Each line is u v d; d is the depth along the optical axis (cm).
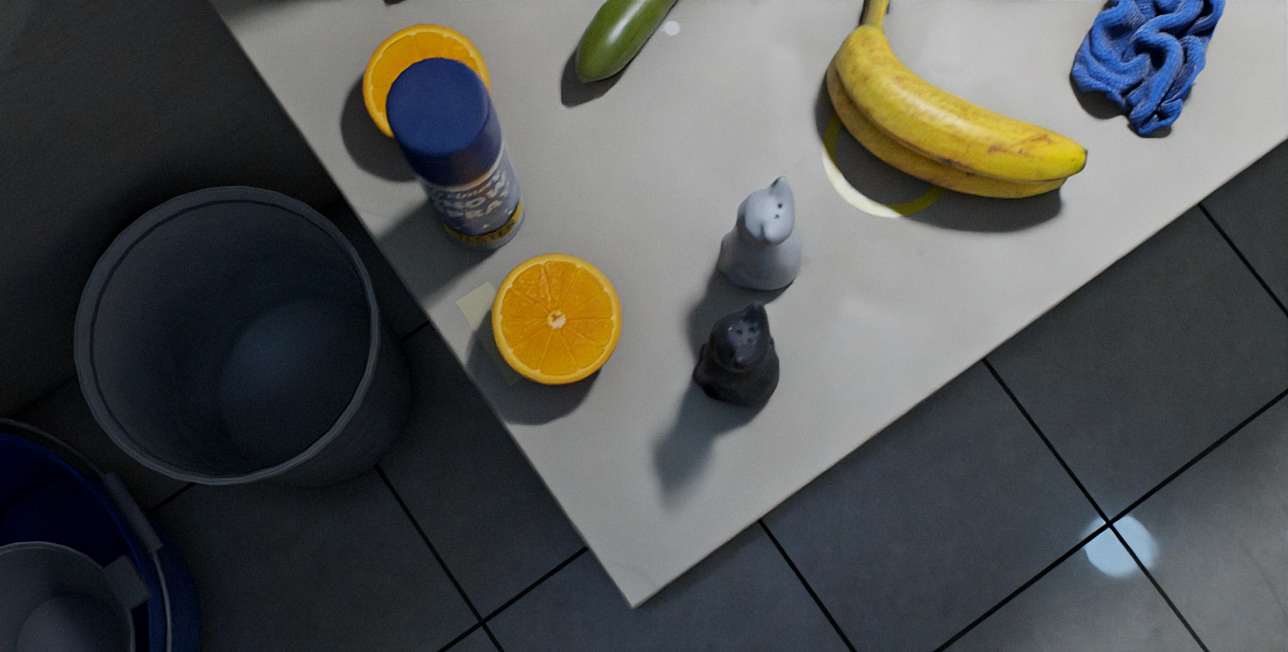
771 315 92.7
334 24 96.4
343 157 94.7
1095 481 180.4
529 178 94.4
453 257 93.5
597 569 178.6
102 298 148.4
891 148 91.7
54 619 161.2
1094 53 94.2
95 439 181.8
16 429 182.1
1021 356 183.3
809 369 92.1
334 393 182.2
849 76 89.7
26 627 161.1
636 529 90.3
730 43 96.1
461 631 177.3
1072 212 93.9
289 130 161.3
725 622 177.4
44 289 157.6
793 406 91.6
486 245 92.6
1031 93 95.3
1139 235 93.6
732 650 176.8
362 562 178.9
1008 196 92.4
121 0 120.9
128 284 152.4
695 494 90.6
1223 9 92.9
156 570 154.1
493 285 93.1
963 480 180.5
